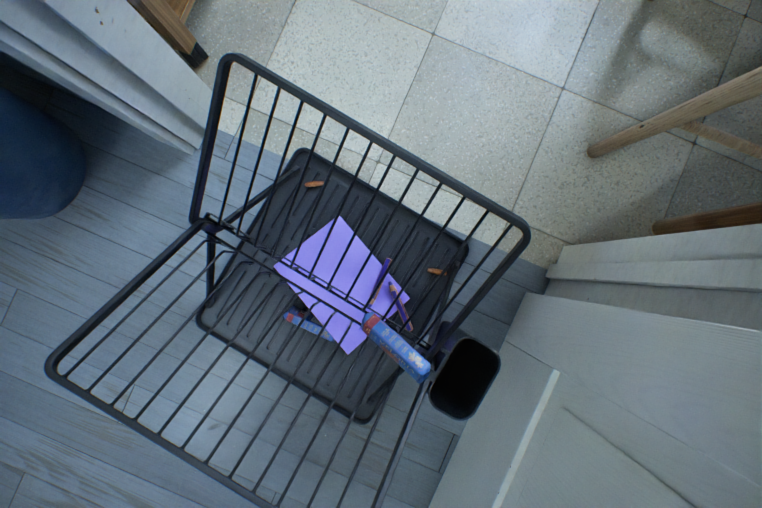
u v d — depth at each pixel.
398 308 0.776
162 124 0.684
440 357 0.541
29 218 0.787
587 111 0.827
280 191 0.813
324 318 0.757
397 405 0.804
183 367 0.807
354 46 0.832
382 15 0.834
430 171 0.410
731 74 0.830
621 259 0.599
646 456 0.368
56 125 0.762
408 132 0.825
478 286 0.813
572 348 0.547
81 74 0.507
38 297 0.812
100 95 0.547
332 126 0.825
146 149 0.823
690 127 0.617
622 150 0.824
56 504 0.796
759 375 0.293
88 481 0.798
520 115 0.827
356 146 0.824
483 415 0.729
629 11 0.835
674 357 0.375
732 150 0.824
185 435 0.802
